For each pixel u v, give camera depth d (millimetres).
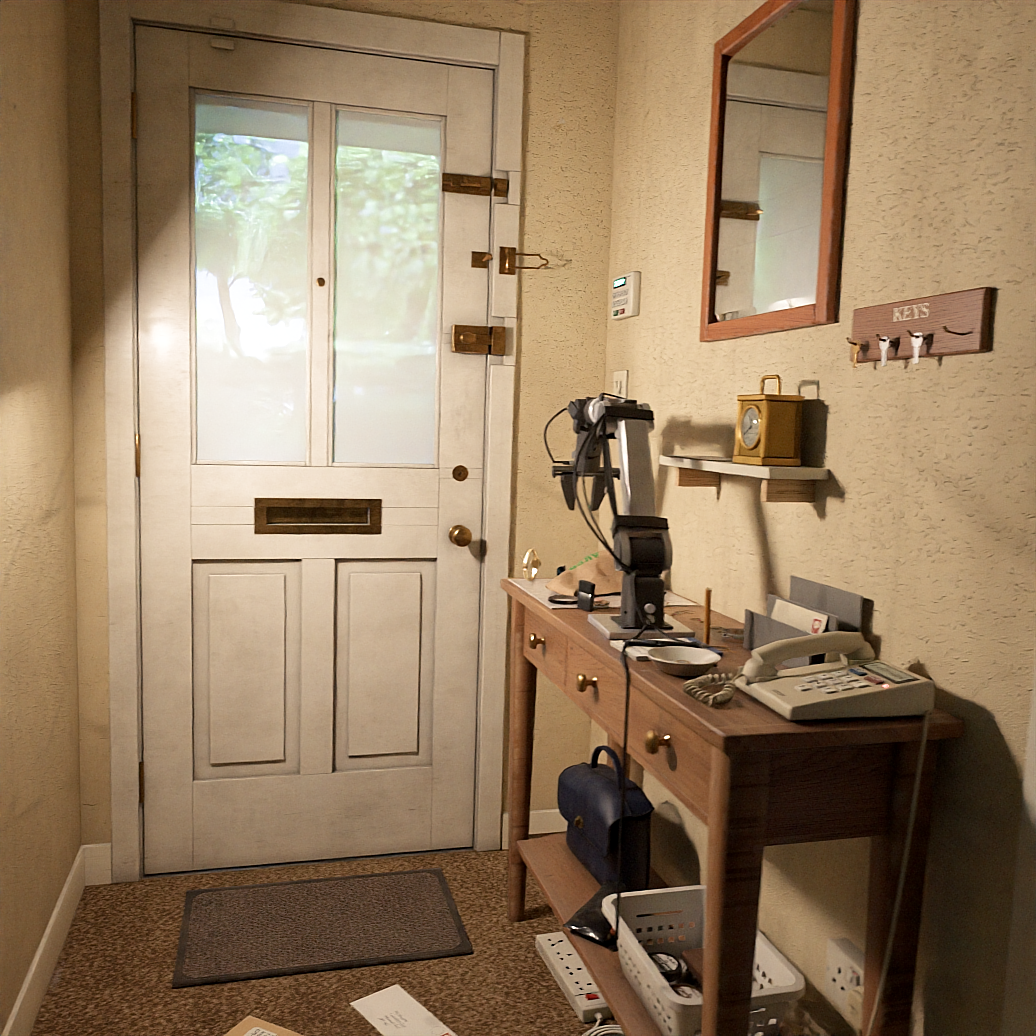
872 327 1415
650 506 1704
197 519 2339
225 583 2379
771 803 1212
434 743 2557
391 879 2418
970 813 1236
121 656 2313
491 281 2452
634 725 1514
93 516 2274
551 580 2051
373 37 2300
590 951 1768
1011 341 1170
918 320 1315
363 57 2317
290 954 2070
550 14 2414
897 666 1293
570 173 2473
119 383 2243
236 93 2260
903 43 1369
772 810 1213
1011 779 1169
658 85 2216
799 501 1579
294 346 2369
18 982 1745
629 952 1636
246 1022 1848
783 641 1325
